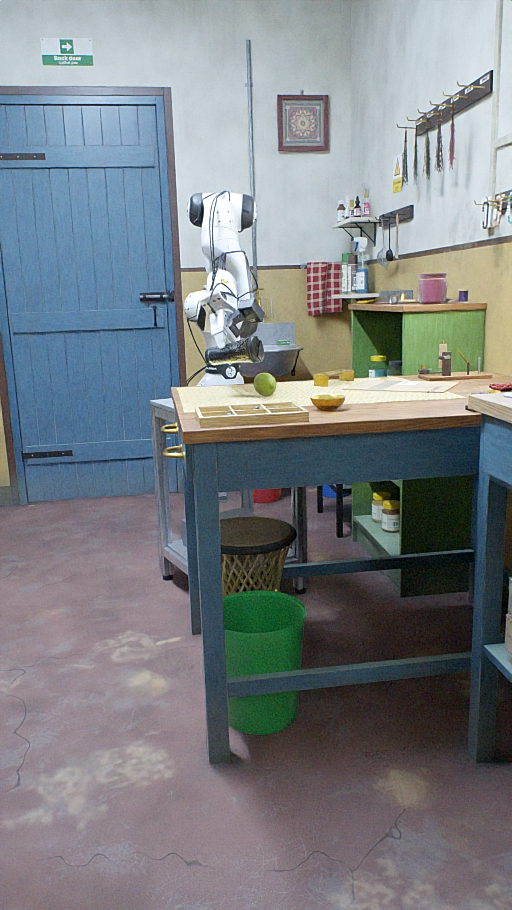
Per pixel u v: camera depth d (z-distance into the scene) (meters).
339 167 3.700
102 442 3.832
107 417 3.822
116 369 3.774
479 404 1.436
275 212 3.702
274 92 3.575
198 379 3.833
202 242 2.120
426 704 1.865
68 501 3.874
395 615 2.383
